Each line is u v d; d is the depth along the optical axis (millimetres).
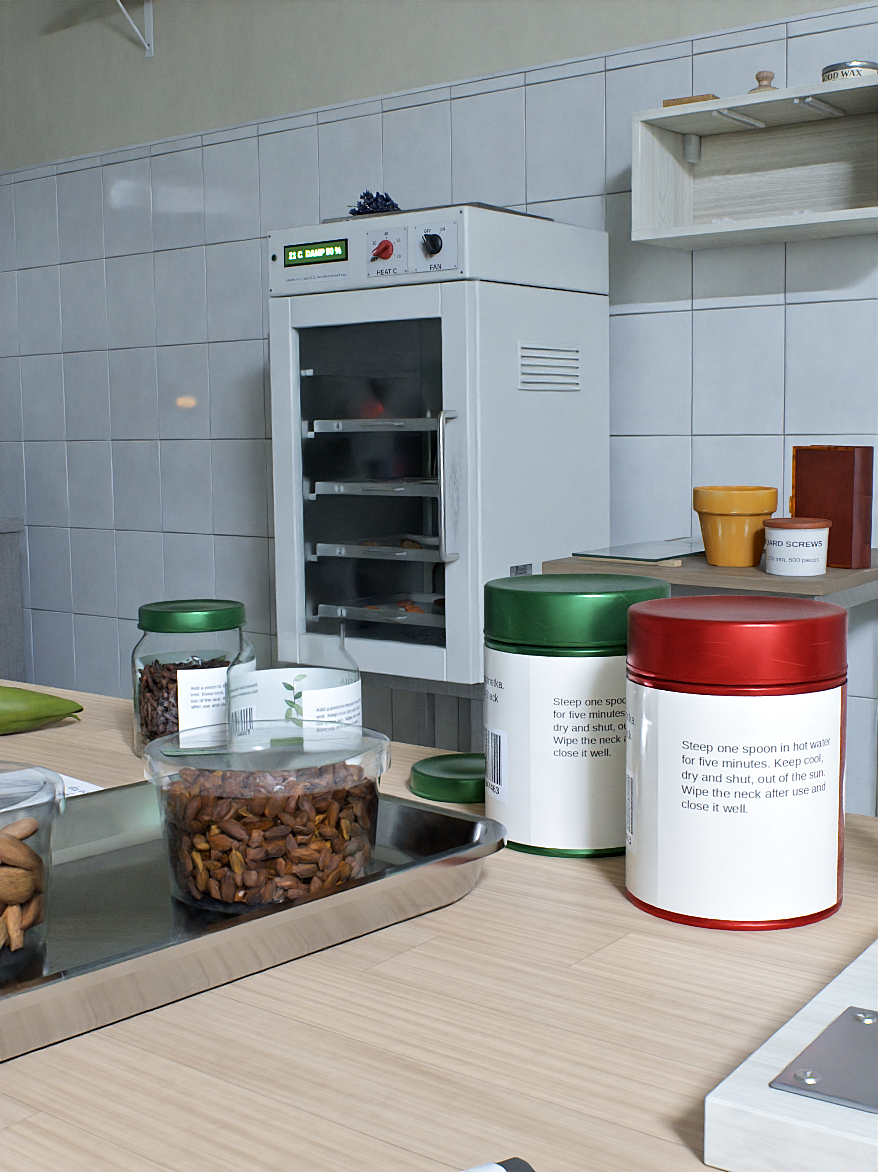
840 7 2689
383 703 3557
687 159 2867
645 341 3016
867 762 2806
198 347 3836
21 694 852
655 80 2942
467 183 3253
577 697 591
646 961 482
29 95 4170
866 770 2809
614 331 3059
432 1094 388
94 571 4191
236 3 3634
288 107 3560
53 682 4361
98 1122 374
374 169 3413
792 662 500
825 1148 329
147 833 626
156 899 547
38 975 471
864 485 2363
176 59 3785
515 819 609
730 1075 356
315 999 454
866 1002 400
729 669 500
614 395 3074
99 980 414
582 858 599
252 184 3660
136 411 4012
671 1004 446
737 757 503
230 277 3740
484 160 3219
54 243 4162
